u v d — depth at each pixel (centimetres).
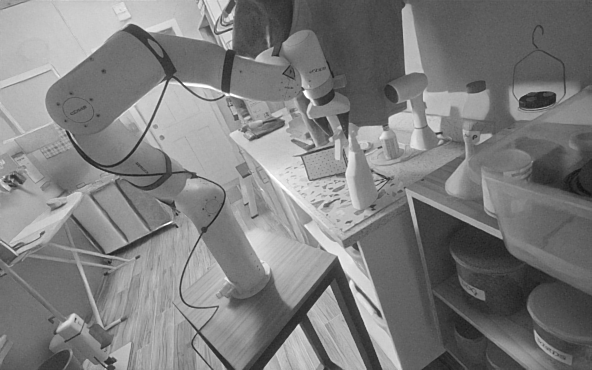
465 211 60.0
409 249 94.7
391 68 95.1
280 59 58.0
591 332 53.6
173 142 372.3
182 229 339.3
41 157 311.7
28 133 270.4
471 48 86.1
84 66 41.0
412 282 100.5
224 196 66.0
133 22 305.4
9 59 279.1
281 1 83.8
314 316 172.6
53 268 250.9
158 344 198.3
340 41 86.3
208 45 53.0
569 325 55.8
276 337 63.3
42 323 212.1
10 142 282.6
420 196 70.2
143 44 42.8
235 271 71.8
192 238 311.4
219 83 54.7
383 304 98.3
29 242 196.5
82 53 297.8
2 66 278.8
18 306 200.7
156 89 348.0
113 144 52.2
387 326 103.4
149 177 56.4
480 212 58.3
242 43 86.4
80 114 42.3
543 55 70.8
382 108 91.8
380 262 91.5
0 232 217.9
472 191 61.8
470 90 66.2
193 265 266.1
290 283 72.9
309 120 95.9
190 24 324.6
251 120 295.4
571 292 60.6
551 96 66.2
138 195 320.8
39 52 285.4
